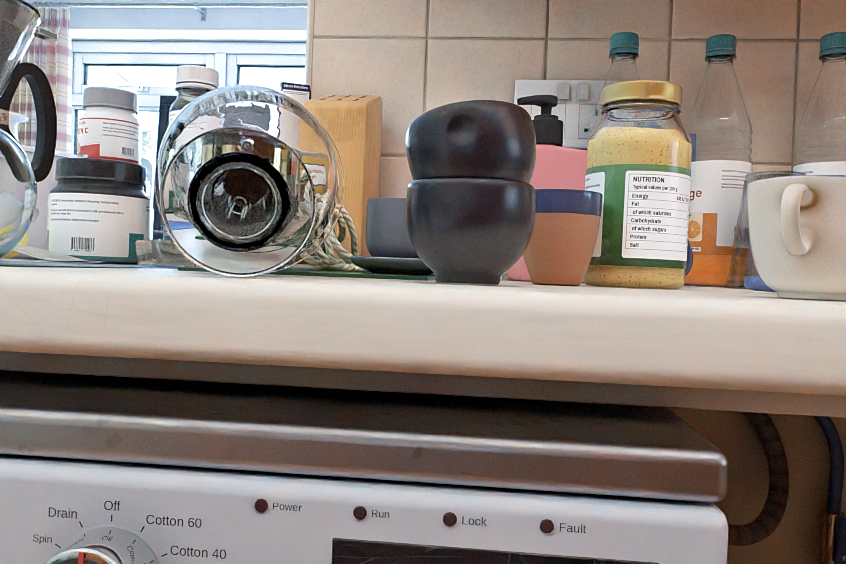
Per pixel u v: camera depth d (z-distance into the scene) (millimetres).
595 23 922
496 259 402
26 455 347
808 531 907
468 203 389
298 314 332
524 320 322
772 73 901
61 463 345
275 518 327
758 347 312
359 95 896
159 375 412
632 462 315
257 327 334
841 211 345
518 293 327
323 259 645
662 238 517
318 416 352
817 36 895
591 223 499
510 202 395
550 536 315
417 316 326
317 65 959
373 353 329
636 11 917
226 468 336
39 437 343
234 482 332
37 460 347
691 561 309
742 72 905
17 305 346
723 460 313
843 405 375
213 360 341
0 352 422
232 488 330
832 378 309
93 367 416
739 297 360
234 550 329
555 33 928
